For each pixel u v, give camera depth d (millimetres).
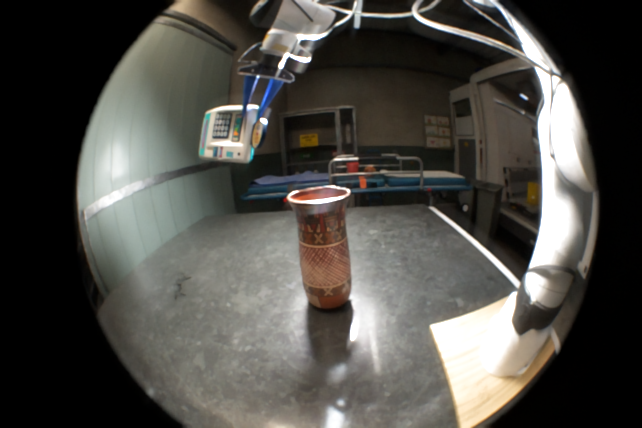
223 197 1555
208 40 827
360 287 446
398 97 3583
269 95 428
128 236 503
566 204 86
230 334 292
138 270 425
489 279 373
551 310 71
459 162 2913
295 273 516
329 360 256
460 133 2751
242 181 2051
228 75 1366
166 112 726
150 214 704
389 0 1564
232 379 188
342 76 3503
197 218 1181
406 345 267
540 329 78
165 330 236
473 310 299
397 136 3838
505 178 1887
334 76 3509
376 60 3338
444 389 152
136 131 498
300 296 424
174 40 431
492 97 1716
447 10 1308
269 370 226
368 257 575
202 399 113
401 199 4215
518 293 156
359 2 1304
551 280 87
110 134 266
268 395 174
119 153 392
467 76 3198
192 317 311
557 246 87
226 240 733
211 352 234
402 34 2754
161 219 802
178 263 533
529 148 1842
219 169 1483
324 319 353
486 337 204
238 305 382
